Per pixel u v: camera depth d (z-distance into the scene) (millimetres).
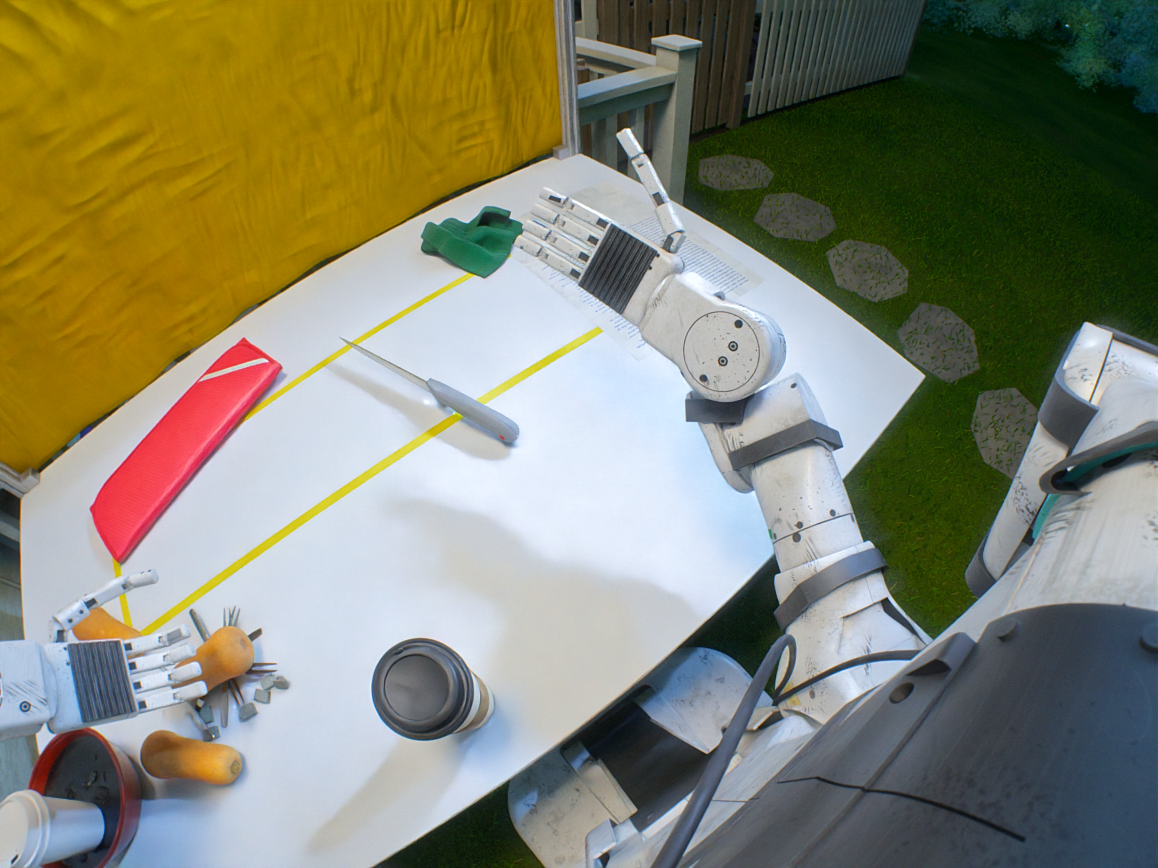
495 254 858
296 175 741
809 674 336
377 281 850
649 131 2438
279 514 610
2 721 200
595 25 1725
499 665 508
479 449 653
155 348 744
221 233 708
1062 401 144
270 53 558
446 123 869
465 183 1005
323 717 471
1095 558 76
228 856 373
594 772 714
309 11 549
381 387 716
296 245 838
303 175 748
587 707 481
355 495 623
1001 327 1816
